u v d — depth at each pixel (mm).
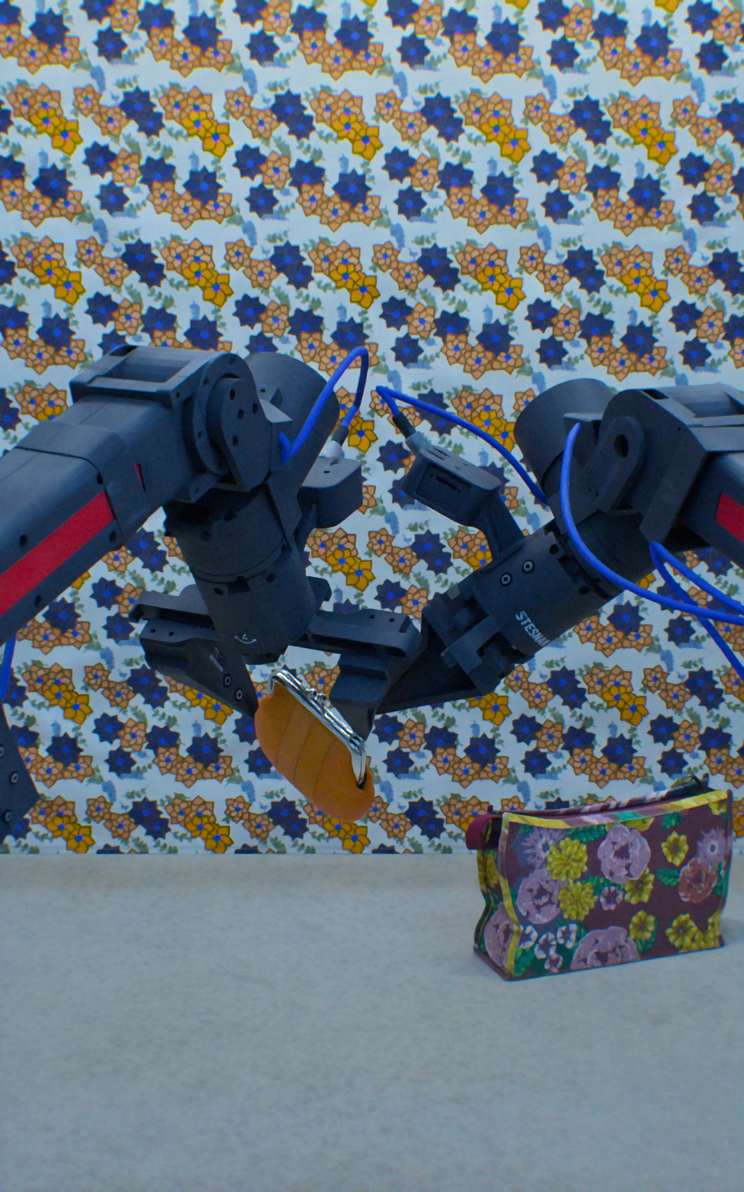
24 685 1767
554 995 1535
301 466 1055
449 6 1647
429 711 1792
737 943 1638
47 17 1633
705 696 1801
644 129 1678
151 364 978
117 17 1635
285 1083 1388
